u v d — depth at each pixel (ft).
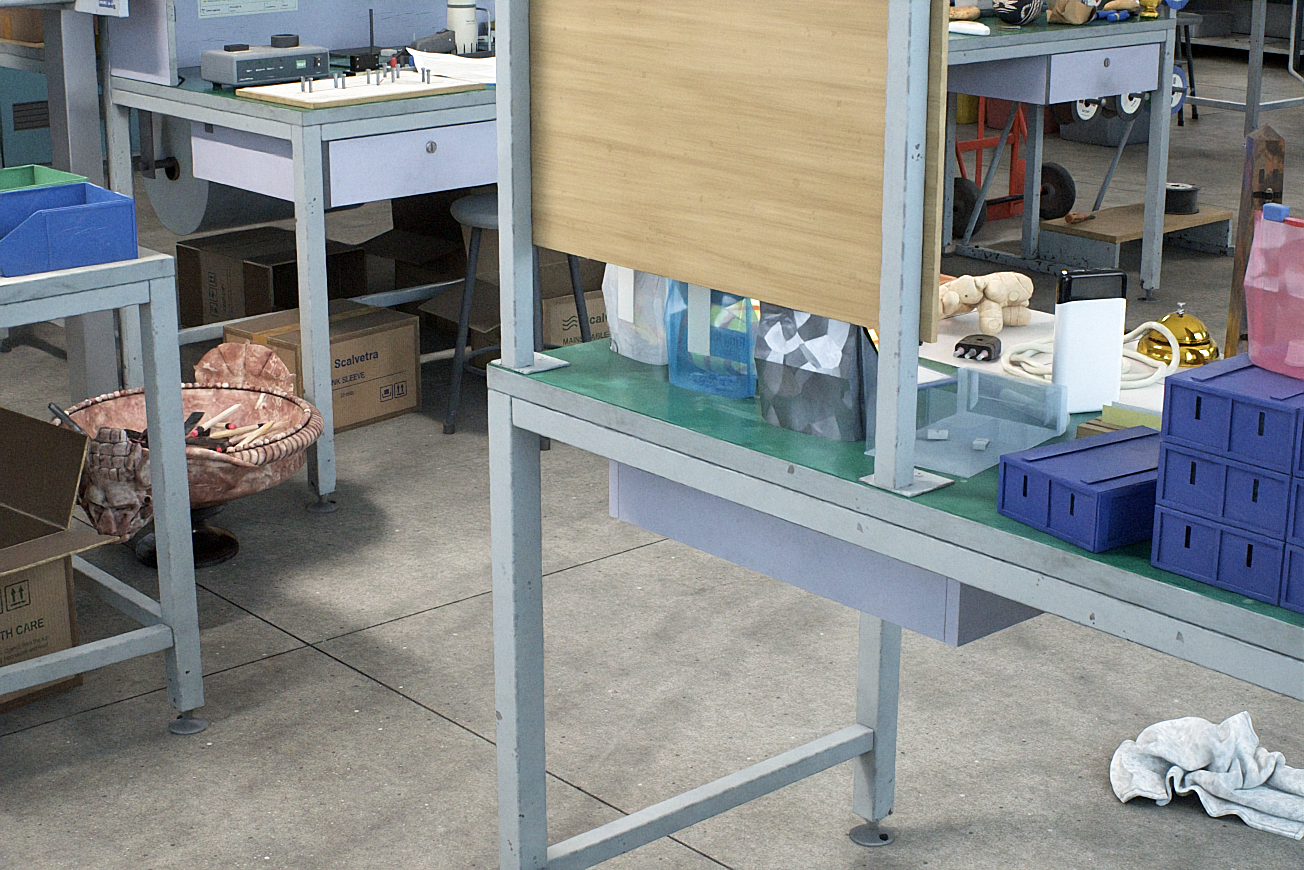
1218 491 5.089
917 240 5.668
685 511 7.204
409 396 15.300
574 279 14.783
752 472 6.264
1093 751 9.911
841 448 6.243
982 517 5.648
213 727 10.172
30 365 16.664
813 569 6.777
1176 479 5.178
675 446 6.508
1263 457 4.970
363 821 9.244
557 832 9.153
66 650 9.666
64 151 14.265
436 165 13.235
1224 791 9.266
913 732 10.128
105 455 11.534
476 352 15.073
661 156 6.422
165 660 10.070
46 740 10.012
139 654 9.843
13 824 9.177
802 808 9.369
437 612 11.623
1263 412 4.945
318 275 12.810
